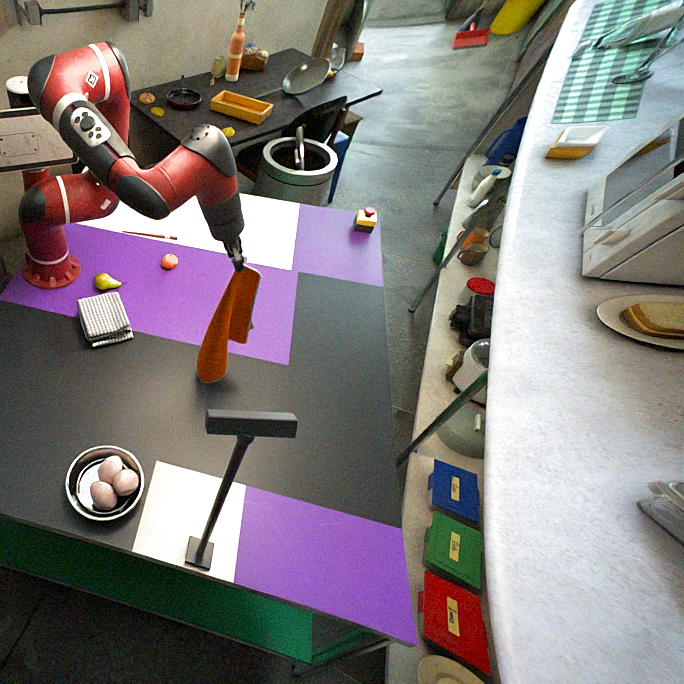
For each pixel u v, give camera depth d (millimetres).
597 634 957
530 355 1357
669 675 942
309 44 3378
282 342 1531
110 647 1664
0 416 1323
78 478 1199
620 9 2614
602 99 2191
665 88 2174
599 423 1228
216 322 1227
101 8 2379
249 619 1525
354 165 3751
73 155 1395
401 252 3090
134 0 2431
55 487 1198
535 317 1450
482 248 2480
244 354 1494
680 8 2348
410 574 1538
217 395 1391
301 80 2830
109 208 1433
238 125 2567
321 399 1395
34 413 1332
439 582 1460
